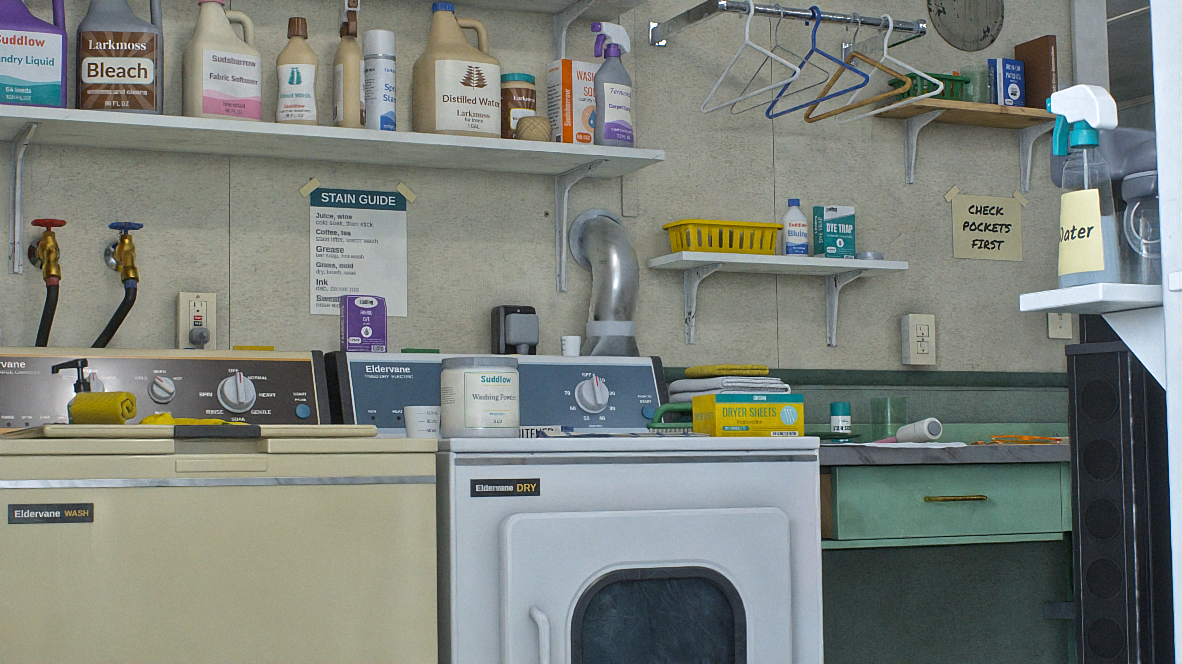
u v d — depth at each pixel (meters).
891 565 4.130
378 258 3.658
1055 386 4.367
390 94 3.574
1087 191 2.025
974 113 4.174
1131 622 2.664
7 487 2.590
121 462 2.664
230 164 3.544
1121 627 2.674
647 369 3.715
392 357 3.490
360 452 2.823
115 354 3.264
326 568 2.785
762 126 4.070
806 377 4.061
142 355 3.285
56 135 3.309
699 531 3.043
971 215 4.297
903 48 4.251
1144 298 1.987
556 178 3.840
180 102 3.511
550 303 3.815
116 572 2.649
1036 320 4.359
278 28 3.606
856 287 4.145
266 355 3.385
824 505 3.398
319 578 2.779
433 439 2.873
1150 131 2.557
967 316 4.273
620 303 3.751
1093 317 2.747
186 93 3.364
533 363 3.611
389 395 3.452
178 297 3.461
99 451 2.650
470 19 3.653
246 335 3.533
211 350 3.347
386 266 3.664
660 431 3.372
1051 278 4.389
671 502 3.062
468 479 2.910
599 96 3.673
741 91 4.053
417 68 3.617
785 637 3.099
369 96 3.567
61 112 3.170
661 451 3.064
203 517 2.710
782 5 4.117
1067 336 4.389
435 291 3.707
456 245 3.734
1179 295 1.966
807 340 4.078
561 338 3.690
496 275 3.768
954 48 4.315
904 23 3.912
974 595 4.223
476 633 2.896
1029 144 4.355
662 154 3.676
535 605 2.906
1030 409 4.332
